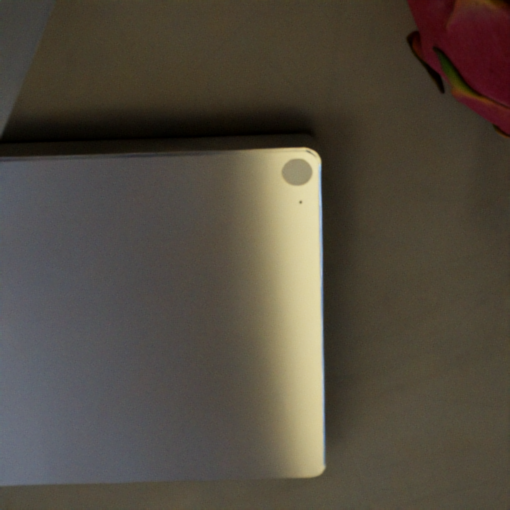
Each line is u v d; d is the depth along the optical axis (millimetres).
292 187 505
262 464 562
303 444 557
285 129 512
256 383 544
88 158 500
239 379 543
